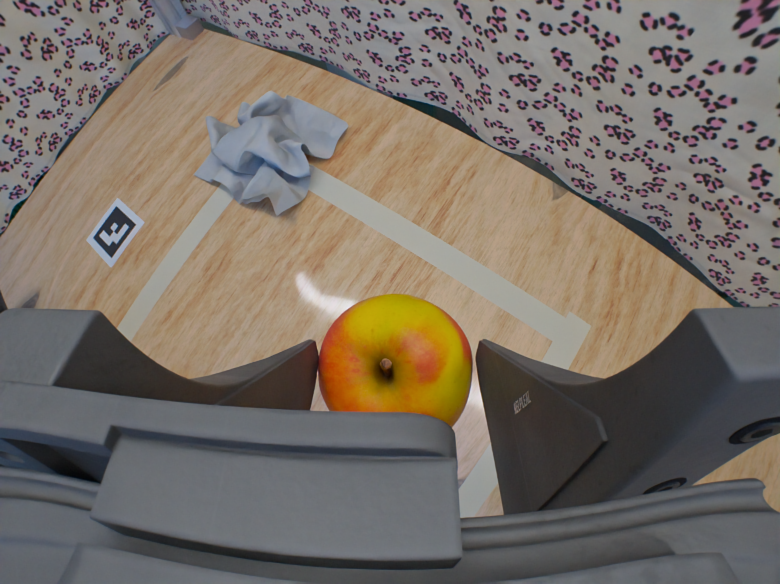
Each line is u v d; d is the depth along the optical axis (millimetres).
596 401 63
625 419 53
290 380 118
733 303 621
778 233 335
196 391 65
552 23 323
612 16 280
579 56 344
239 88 621
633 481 51
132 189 586
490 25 372
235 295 522
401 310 143
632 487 53
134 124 626
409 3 410
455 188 538
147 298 531
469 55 441
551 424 80
